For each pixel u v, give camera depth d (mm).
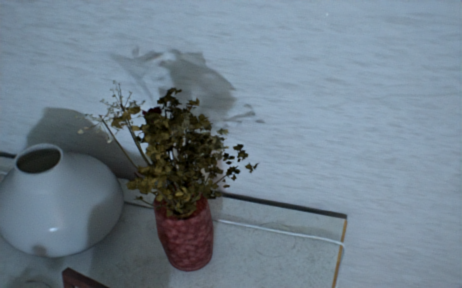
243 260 845
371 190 850
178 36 711
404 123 728
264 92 749
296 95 738
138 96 820
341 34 646
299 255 850
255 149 845
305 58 687
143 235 883
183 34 707
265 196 933
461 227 864
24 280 828
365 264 1017
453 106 686
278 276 823
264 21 660
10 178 781
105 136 917
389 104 710
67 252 798
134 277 827
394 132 745
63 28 752
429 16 600
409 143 754
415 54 642
